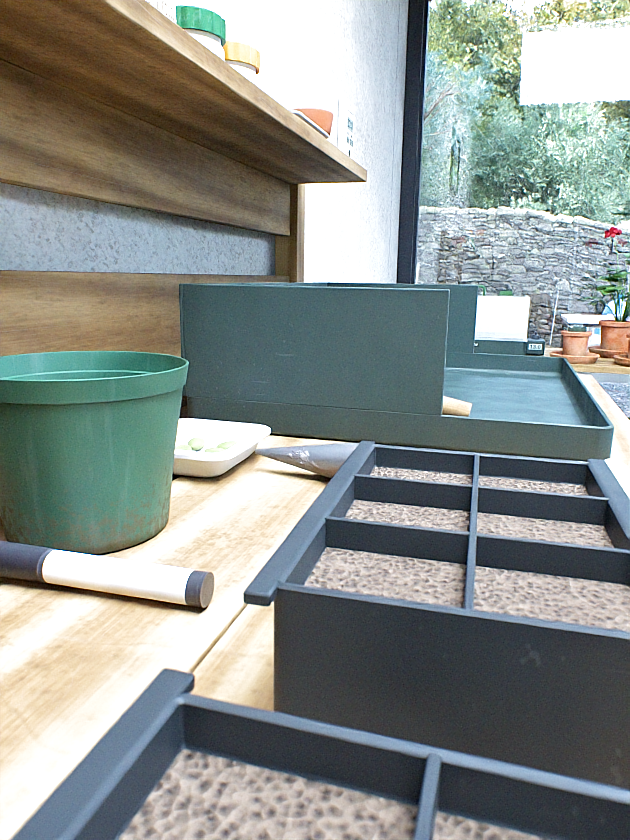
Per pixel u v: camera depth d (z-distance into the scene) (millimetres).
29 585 327
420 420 593
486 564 213
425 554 218
